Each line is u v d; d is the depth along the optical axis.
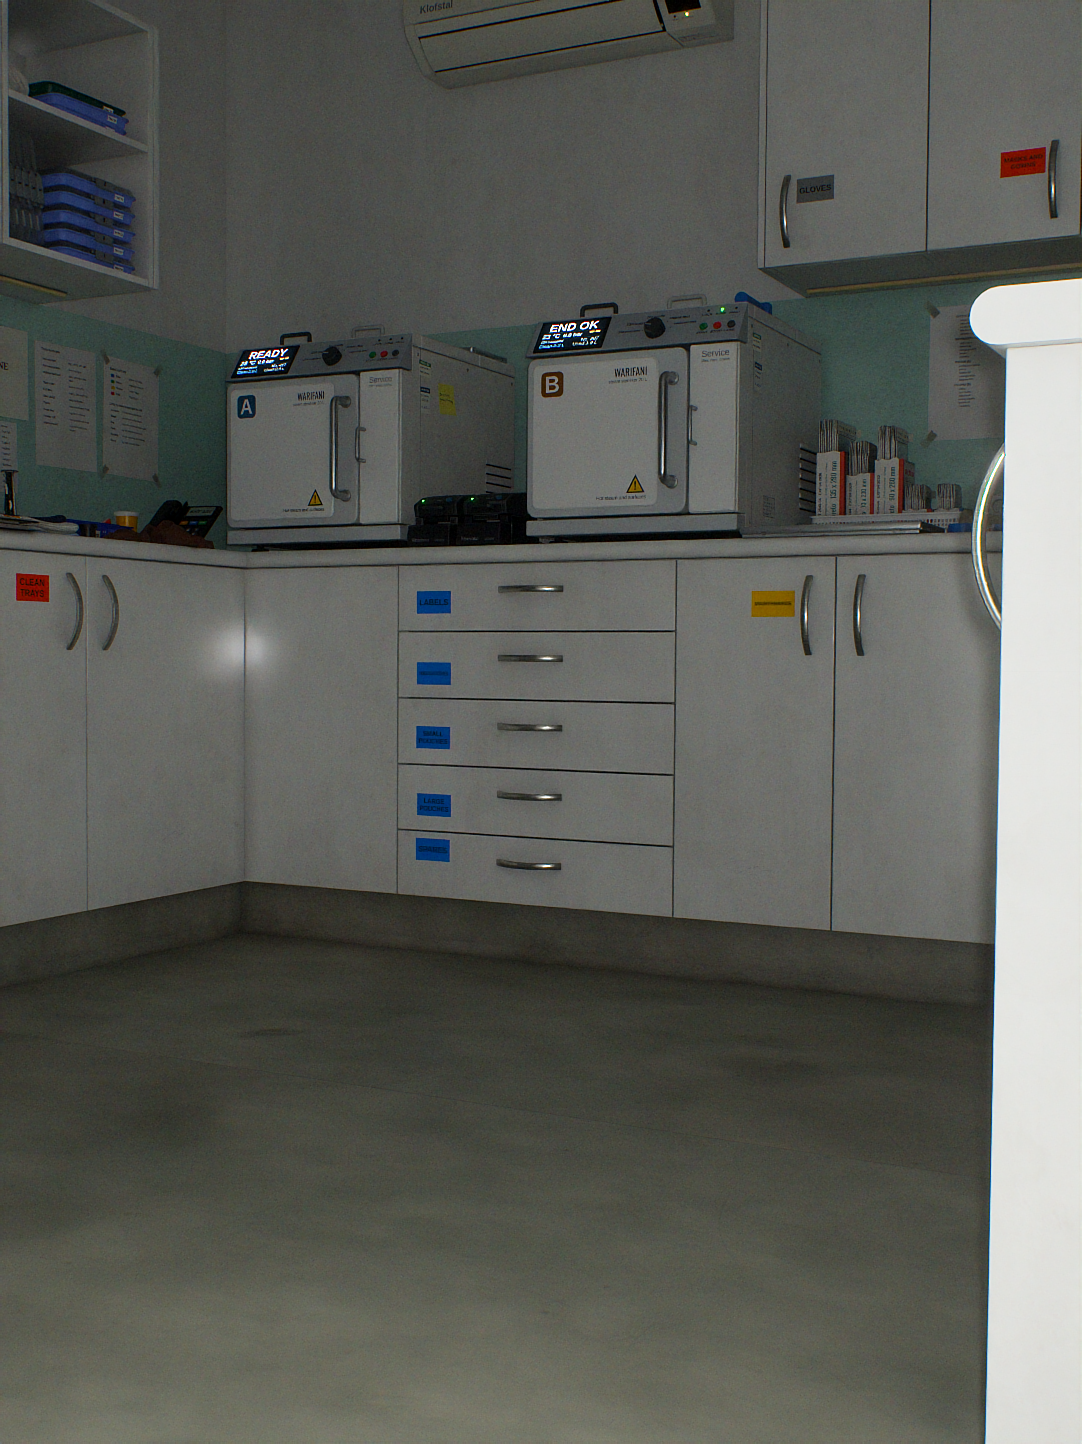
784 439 3.585
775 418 3.530
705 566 3.284
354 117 4.416
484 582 3.514
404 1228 1.889
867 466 3.619
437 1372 1.510
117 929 3.545
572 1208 1.962
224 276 4.621
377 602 3.639
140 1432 1.389
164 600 3.555
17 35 3.786
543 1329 1.608
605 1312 1.651
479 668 3.527
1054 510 1.043
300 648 3.737
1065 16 3.264
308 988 3.246
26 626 3.199
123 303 4.260
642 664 3.353
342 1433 1.390
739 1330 1.609
